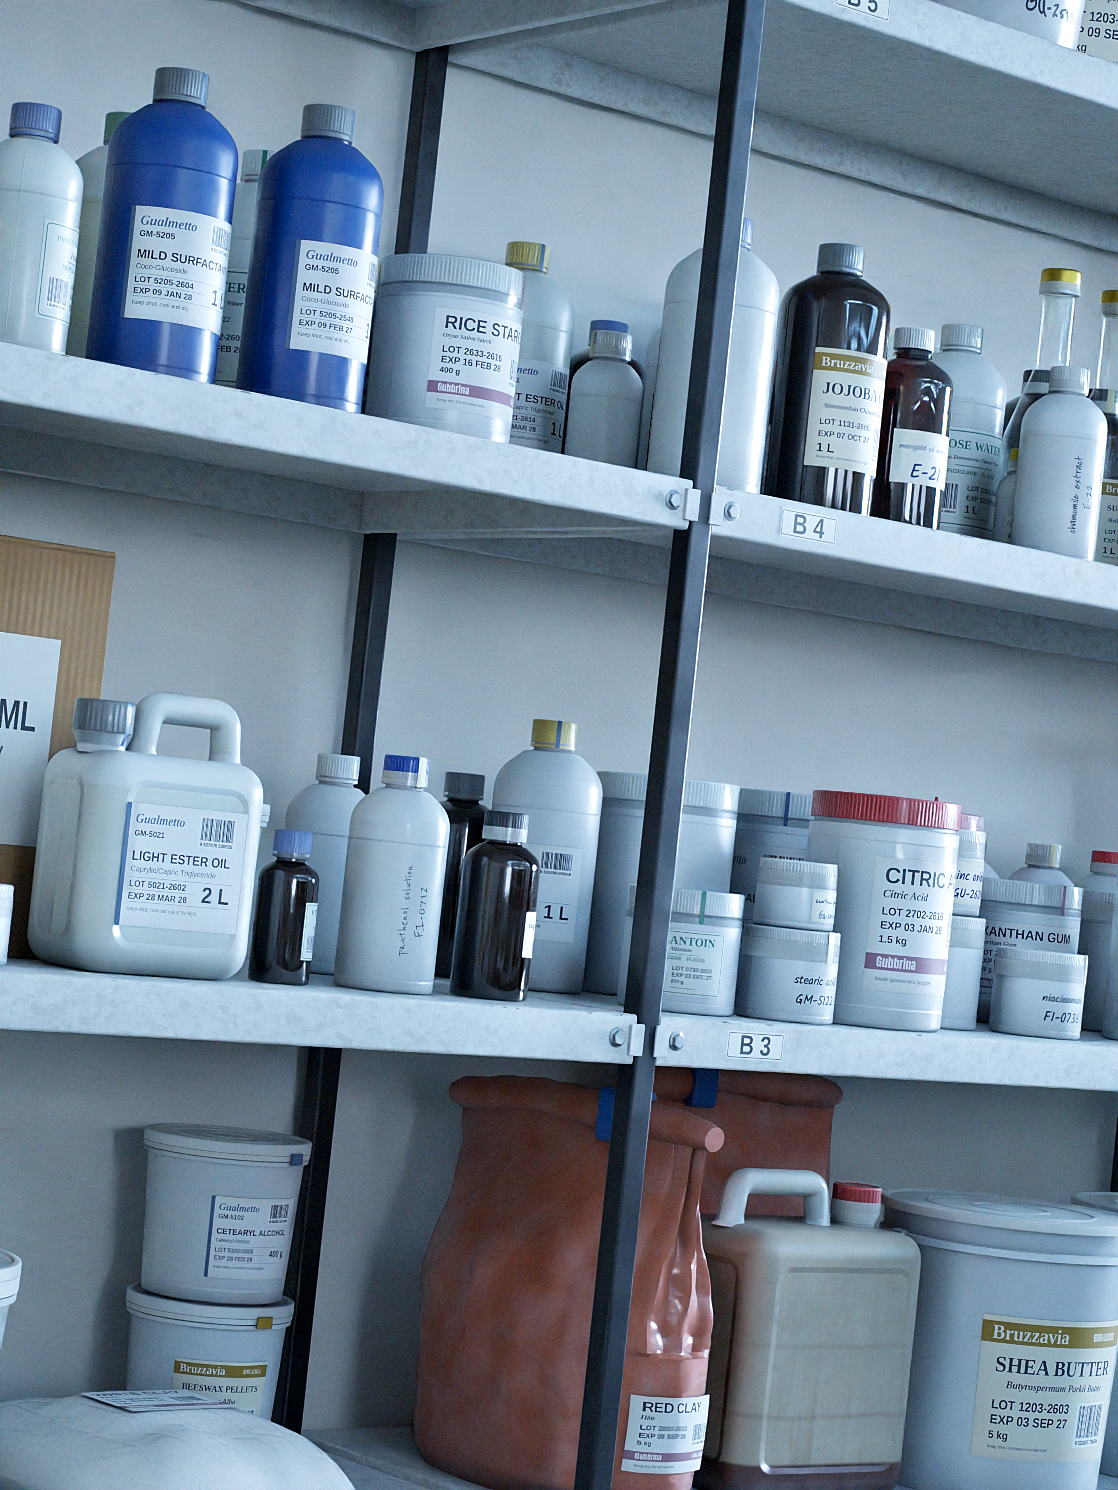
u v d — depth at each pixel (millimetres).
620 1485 2673
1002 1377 2914
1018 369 3460
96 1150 2811
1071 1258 2915
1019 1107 3504
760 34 2621
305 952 2473
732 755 3236
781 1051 2679
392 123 2958
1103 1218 3024
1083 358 3520
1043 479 2951
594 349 2836
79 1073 2798
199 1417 2495
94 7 2767
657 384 2716
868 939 2787
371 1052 2983
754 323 2691
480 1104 2891
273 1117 2921
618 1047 2574
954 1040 2801
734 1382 2788
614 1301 2579
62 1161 2791
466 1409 2760
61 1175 2791
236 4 2853
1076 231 3456
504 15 2827
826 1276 2820
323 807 2707
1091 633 3494
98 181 2529
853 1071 2730
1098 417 2960
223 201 2379
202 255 2365
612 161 3115
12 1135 2761
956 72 2953
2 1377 2764
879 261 3331
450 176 3000
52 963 2391
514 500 2749
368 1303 2992
